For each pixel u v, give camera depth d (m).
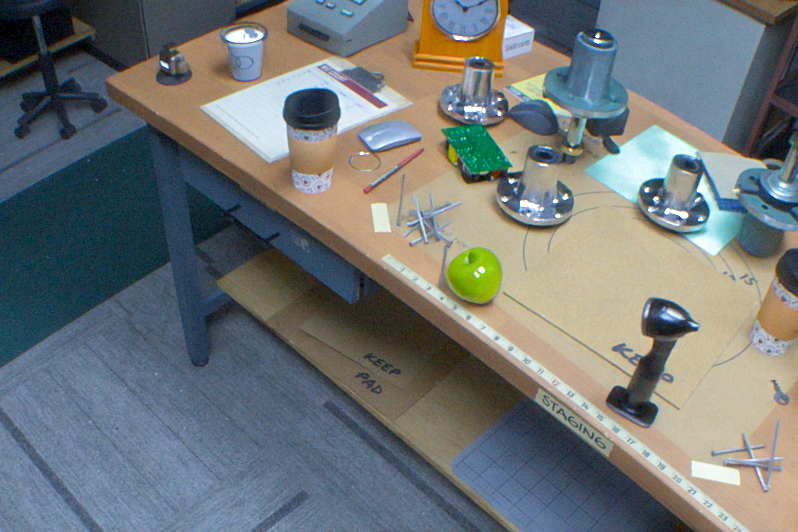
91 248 2.465
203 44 1.562
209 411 2.120
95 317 2.307
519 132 1.384
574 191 1.293
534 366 1.085
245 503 1.971
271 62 1.514
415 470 2.019
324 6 1.506
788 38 2.046
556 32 3.254
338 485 1.997
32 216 2.561
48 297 2.352
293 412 2.117
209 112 1.411
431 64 1.489
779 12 1.998
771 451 1.009
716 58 2.227
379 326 1.972
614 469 1.755
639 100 1.463
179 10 2.729
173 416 2.113
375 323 1.978
